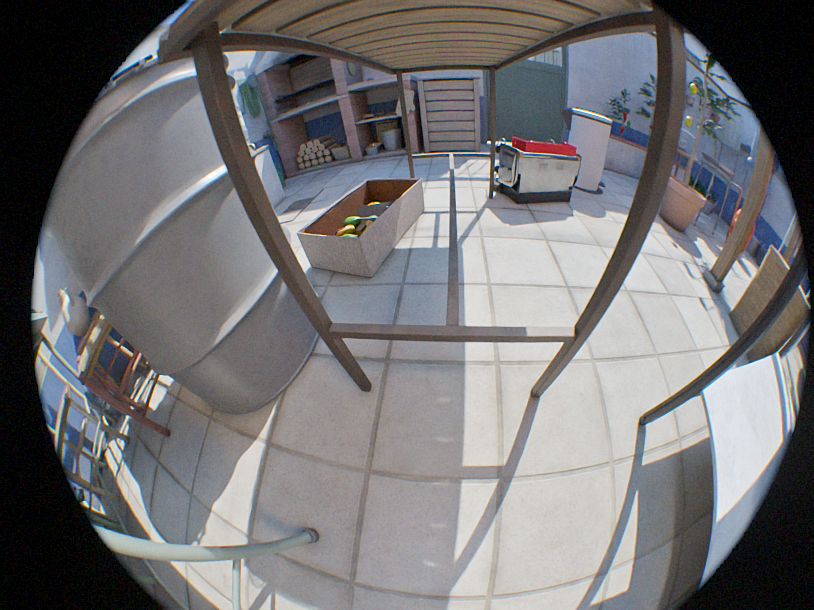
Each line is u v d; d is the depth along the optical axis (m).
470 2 0.128
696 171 1.450
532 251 0.900
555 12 0.102
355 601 0.245
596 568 0.217
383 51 0.398
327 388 0.612
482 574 0.285
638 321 0.625
